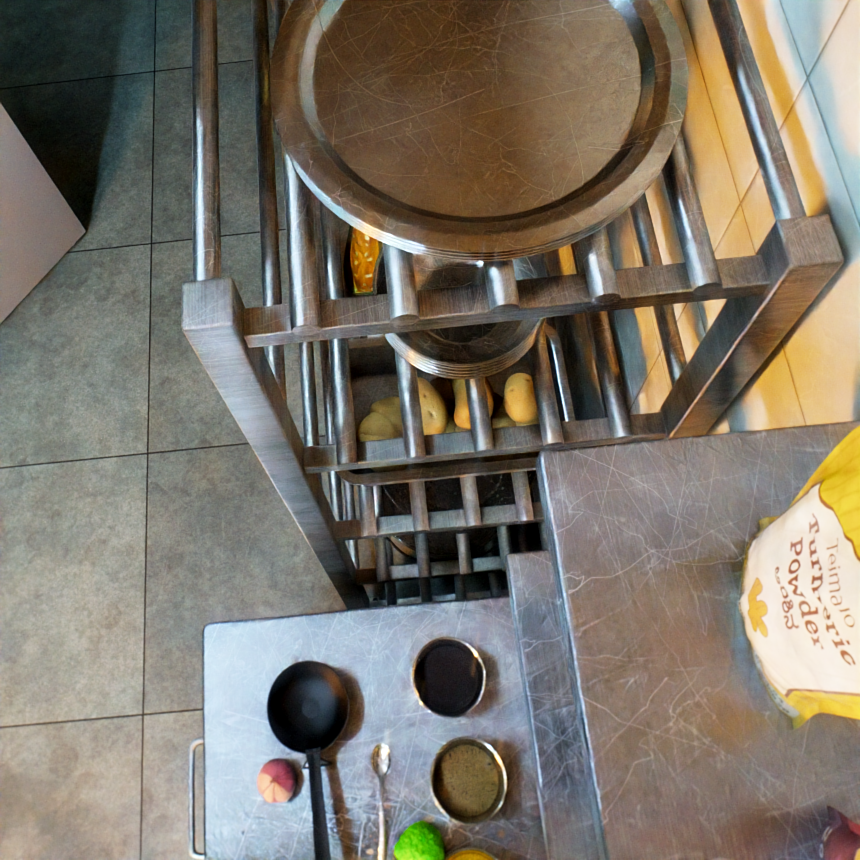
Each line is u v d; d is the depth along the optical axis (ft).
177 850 6.735
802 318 2.777
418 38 2.685
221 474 7.884
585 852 2.793
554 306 2.439
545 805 2.853
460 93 2.593
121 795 6.912
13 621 7.501
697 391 3.098
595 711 1.903
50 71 9.865
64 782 6.978
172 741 7.041
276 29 2.828
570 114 2.536
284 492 3.735
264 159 4.082
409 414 3.545
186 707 7.134
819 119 2.543
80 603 7.521
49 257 8.673
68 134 9.500
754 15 2.894
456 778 4.313
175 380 8.275
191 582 7.526
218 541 7.648
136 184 9.182
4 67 9.935
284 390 3.645
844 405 2.570
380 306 2.470
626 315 4.865
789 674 1.724
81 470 7.991
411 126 2.558
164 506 7.804
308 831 4.315
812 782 1.822
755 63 2.634
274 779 4.295
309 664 4.538
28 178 7.889
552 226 2.356
